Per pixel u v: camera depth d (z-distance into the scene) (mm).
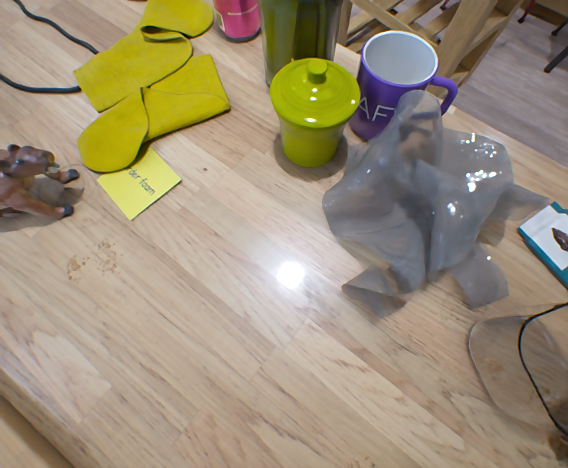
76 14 456
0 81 407
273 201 345
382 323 299
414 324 299
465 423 269
